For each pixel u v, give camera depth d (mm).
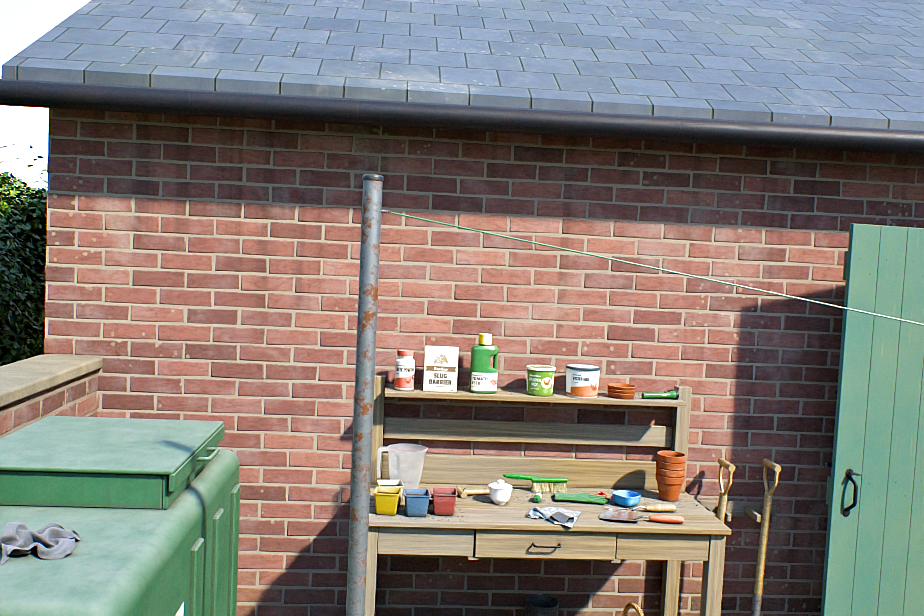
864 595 3598
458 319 3677
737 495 3815
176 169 3553
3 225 5153
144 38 3722
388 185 3618
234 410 3634
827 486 3539
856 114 3573
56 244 3537
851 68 4181
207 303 3597
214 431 2615
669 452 3643
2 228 5117
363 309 1835
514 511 3326
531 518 3246
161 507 2152
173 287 3585
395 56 3777
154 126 3534
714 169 3712
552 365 3720
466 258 3661
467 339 3684
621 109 3469
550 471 3707
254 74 3423
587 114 3375
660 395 3616
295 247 3610
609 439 3716
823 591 3541
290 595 3702
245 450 3650
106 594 1629
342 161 3597
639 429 3723
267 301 3616
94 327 3572
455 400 3699
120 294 3569
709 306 3752
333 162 3595
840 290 3786
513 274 3679
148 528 2007
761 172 3728
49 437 2419
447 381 3538
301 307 3625
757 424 3802
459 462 3676
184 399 3617
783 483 3828
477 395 3505
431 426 3657
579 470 3716
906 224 3788
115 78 3323
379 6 4518
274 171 3582
